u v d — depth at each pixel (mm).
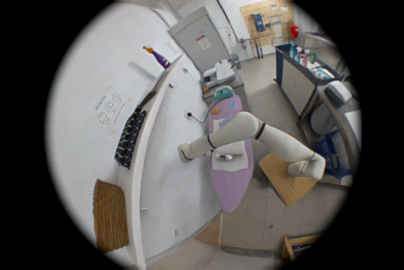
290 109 1155
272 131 262
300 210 497
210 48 1000
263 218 761
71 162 93
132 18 252
